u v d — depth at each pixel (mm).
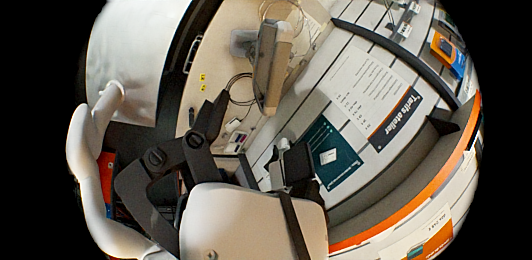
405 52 194
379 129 296
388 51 262
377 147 295
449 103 113
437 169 90
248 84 469
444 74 114
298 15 334
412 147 216
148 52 271
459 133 55
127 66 241
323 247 65
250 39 289
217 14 250
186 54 917
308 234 63
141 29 192
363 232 154
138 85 321
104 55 123
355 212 306
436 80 131
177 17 249
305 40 418
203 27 817
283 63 174
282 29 138
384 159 276
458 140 53
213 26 272
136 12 127
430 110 174
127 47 195
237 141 638
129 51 211
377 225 139
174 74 981
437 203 110
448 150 79
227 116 530
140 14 146
